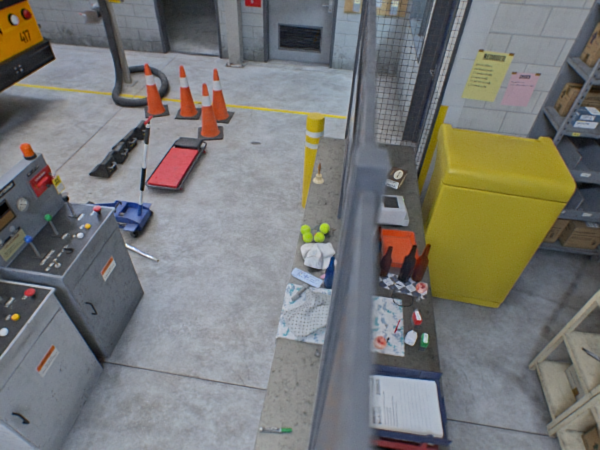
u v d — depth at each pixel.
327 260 2.401
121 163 4.700
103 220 2.590
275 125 5.510
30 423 2.148
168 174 4.400
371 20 1.174
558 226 3.636
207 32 8.342
